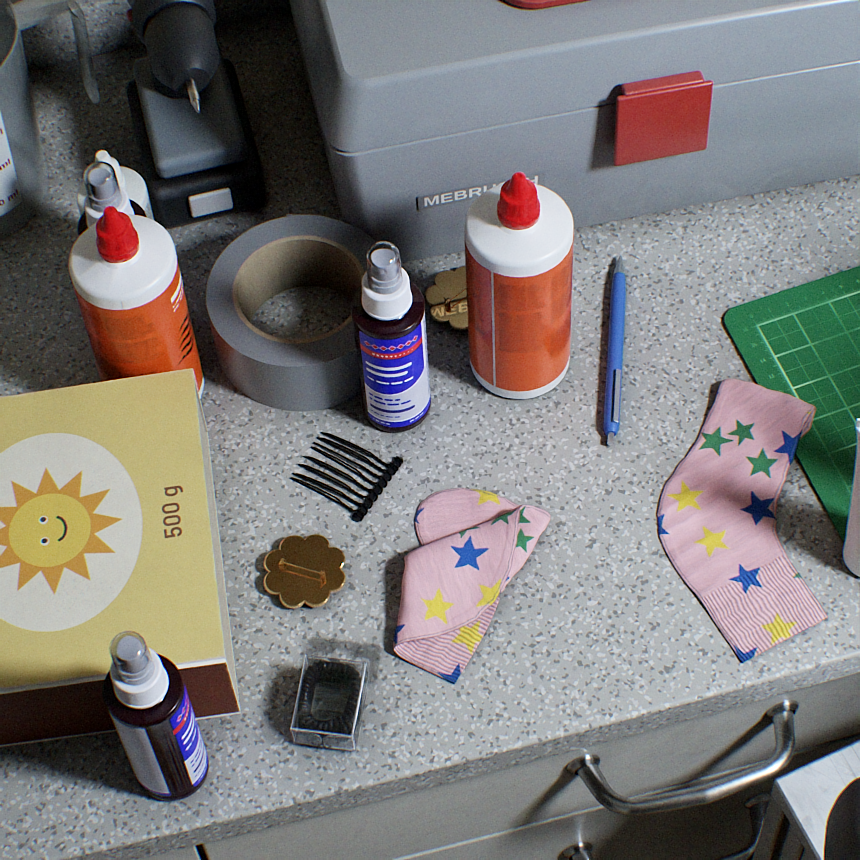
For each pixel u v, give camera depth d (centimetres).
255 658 117.4
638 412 125.7
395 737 114.5
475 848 131.3
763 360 127.2
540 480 123.3
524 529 120.4
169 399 119.1
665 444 124.4
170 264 115.6
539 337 120.9
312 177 136.4
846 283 130.2
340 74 118.6
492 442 124.8
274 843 122.2
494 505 122.2
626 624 117.9
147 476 116.3
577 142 125.0
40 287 132.2
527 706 115.3
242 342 123.4
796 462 123.5
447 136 121.7
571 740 115.3
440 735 114.5
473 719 115.0
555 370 124.9
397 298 115.3
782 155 131.2
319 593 118.8
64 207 135.8
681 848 141.9
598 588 119.3
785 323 128.6
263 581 120.1
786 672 116.0
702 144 125.8
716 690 115.5
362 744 114.3
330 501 122.9
